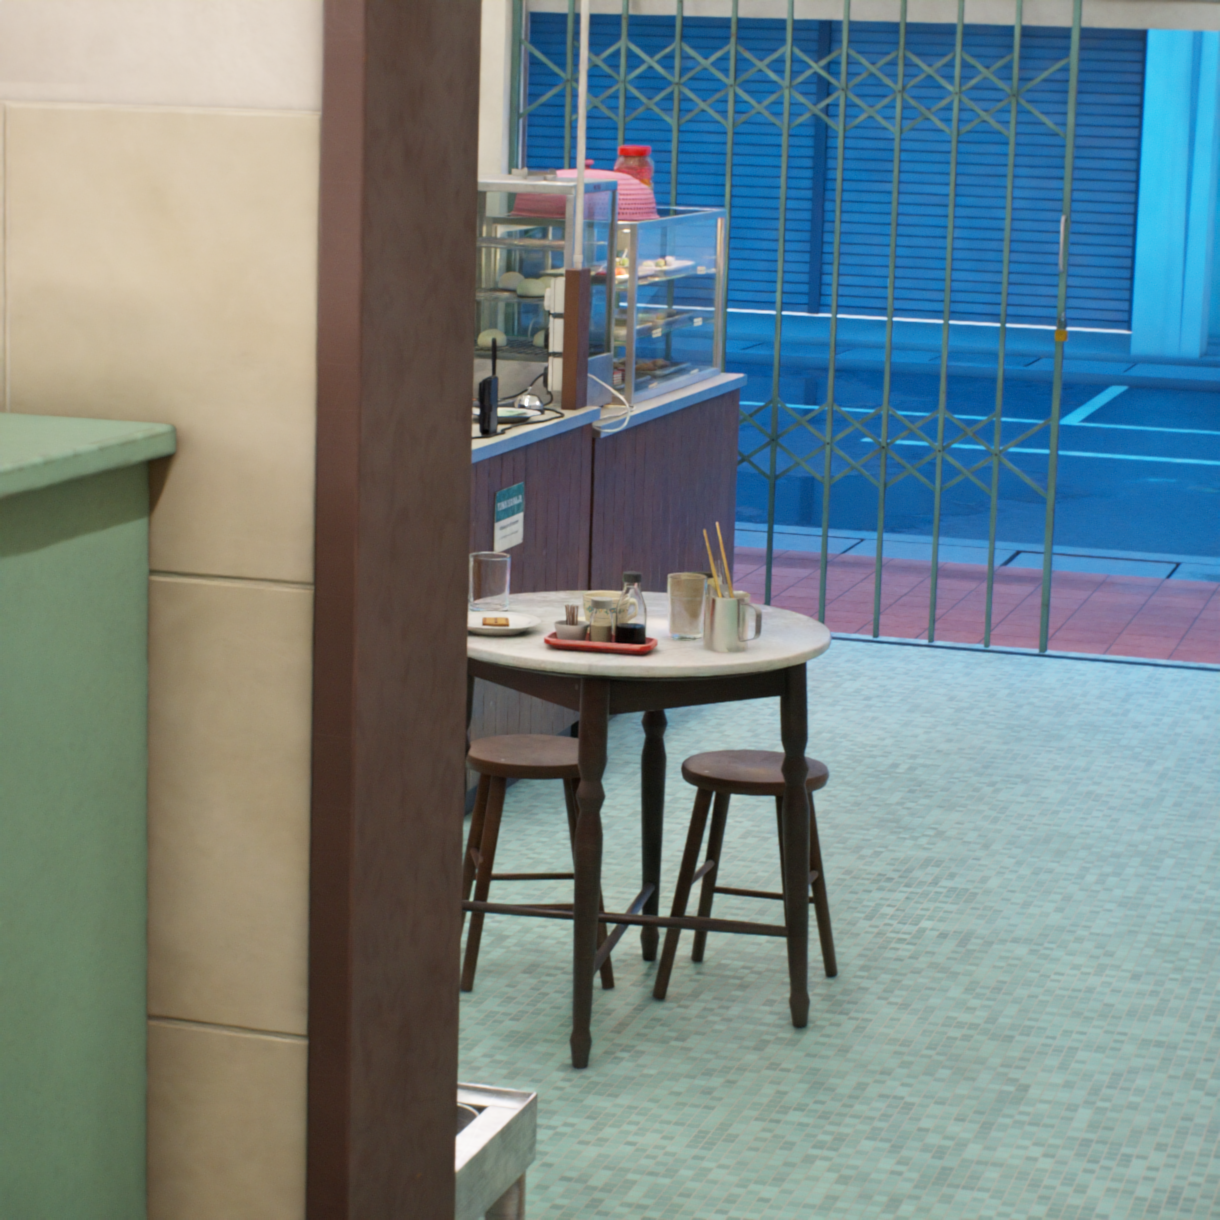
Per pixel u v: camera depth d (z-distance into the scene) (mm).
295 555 1984
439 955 2175
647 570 8695
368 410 1961
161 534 2009
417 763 2100
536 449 7647
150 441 1949
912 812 7615
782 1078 5593
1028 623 10259
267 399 1972
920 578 11091
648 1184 5046
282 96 1944
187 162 1963
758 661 5539
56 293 2003
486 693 7426
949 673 9372
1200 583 11171
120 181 1978
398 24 1957
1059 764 8190
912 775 8012
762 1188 5043
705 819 6008
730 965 6282
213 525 1997
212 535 1998
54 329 2008
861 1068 5662
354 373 1944
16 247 2007
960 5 9446
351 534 1961
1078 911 6763
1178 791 7922
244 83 1949
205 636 2011
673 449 8856
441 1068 2198
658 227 8732
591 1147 5209
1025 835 7420
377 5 1920
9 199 2004
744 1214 4927
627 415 8355
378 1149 2086
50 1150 1936
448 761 2161
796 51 9620
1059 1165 5189
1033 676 9365
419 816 2113
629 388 8604
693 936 6482
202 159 1960
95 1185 2003
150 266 1981
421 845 2121
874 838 7348
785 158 9677
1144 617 10438
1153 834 7467
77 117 1980
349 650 1974
